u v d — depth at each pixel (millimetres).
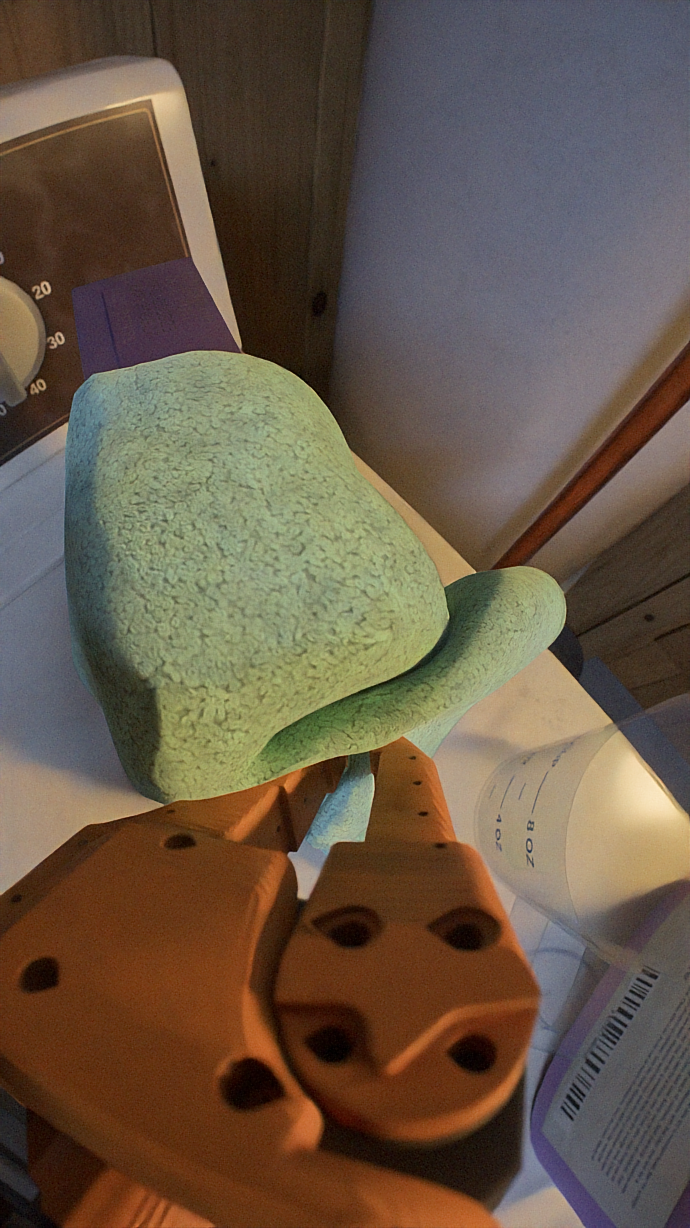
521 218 185
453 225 214
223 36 209
